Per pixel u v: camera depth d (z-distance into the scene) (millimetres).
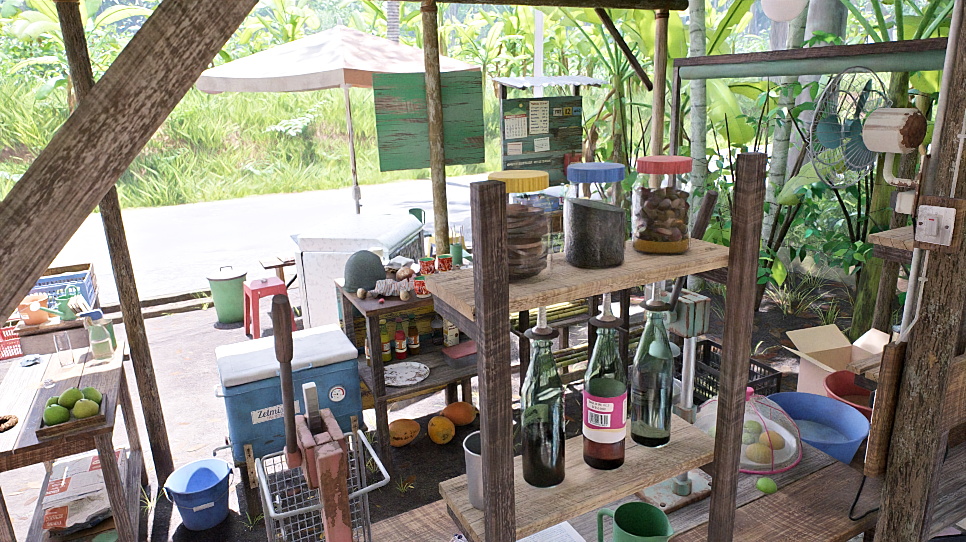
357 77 3721
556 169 5457
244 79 3867
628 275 896
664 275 928
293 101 13884
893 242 1436
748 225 944
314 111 13769
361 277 2960
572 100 5368
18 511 2883
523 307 821
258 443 2711
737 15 5594
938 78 5031
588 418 1028
